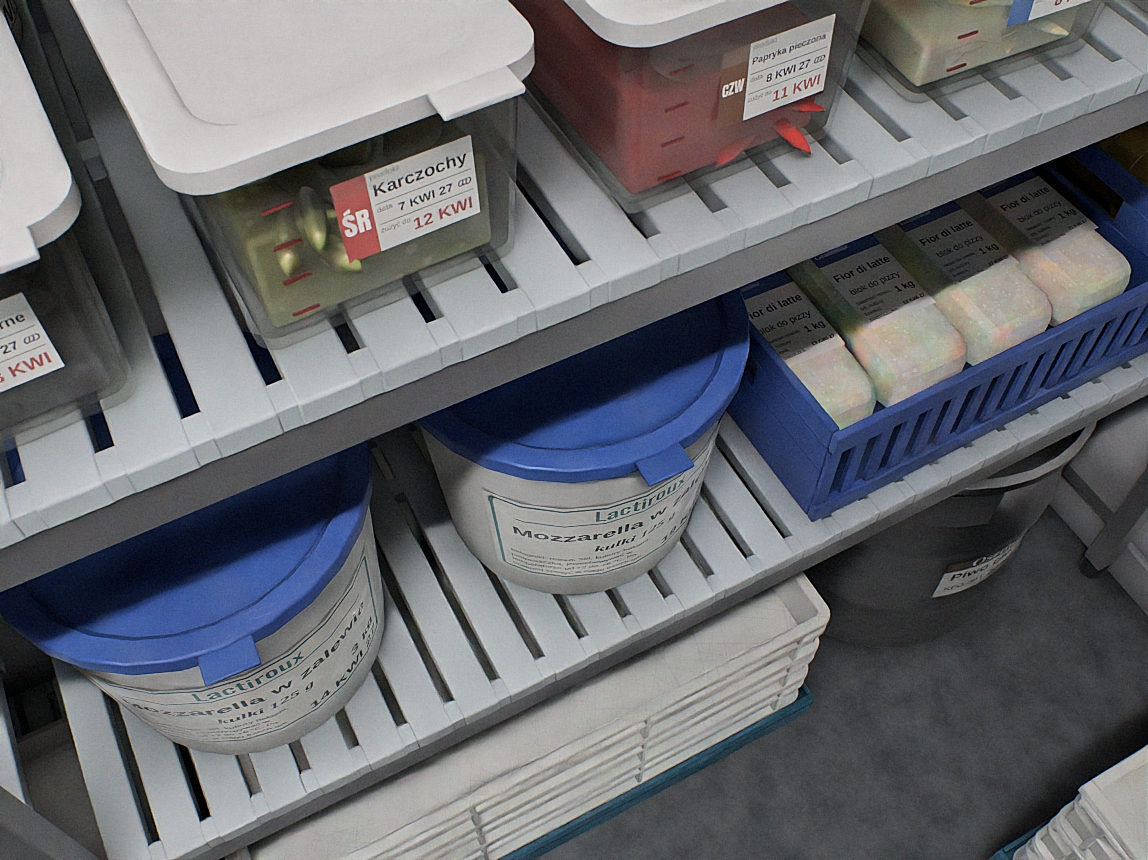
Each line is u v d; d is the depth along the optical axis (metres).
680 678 1.107
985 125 0.563
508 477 0.706
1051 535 1.546
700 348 0.734
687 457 0.681
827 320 0.958
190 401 0.711
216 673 0.600
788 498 0.904
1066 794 1.334
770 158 0.549
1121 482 1.437
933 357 0.901
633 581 0.861
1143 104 0.617
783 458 0.884
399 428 0.946
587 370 0.723
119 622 0.620
